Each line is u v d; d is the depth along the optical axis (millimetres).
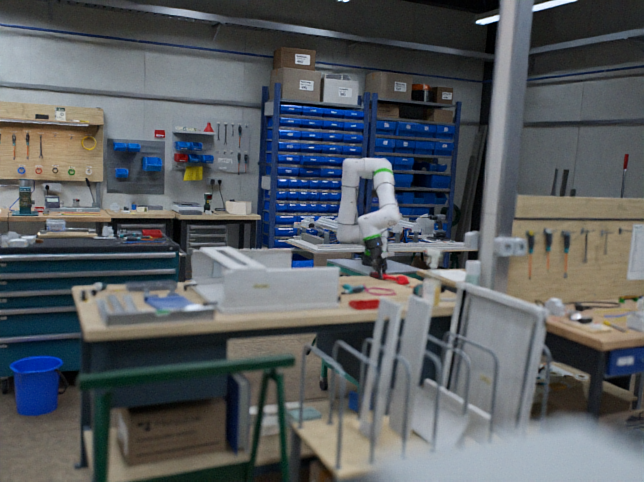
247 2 6382
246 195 6672
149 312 2379
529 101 7304
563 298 3195
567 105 6788
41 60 5689
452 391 2925
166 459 2635
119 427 2781
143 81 6077
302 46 6690
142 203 6245
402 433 2364
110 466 2562
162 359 2479
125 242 4054
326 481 2413
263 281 2635
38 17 5630
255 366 2219
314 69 6354
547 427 685
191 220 5989
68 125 5810
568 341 2717
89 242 4000
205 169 6436
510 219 2950
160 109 6180
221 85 6394
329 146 6486
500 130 2916
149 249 3979
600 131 6397
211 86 6354
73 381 4051
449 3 7244
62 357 3840
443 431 2486
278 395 2247
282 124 6264
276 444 2831
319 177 6506
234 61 6413
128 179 6145
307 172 6427
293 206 6404
